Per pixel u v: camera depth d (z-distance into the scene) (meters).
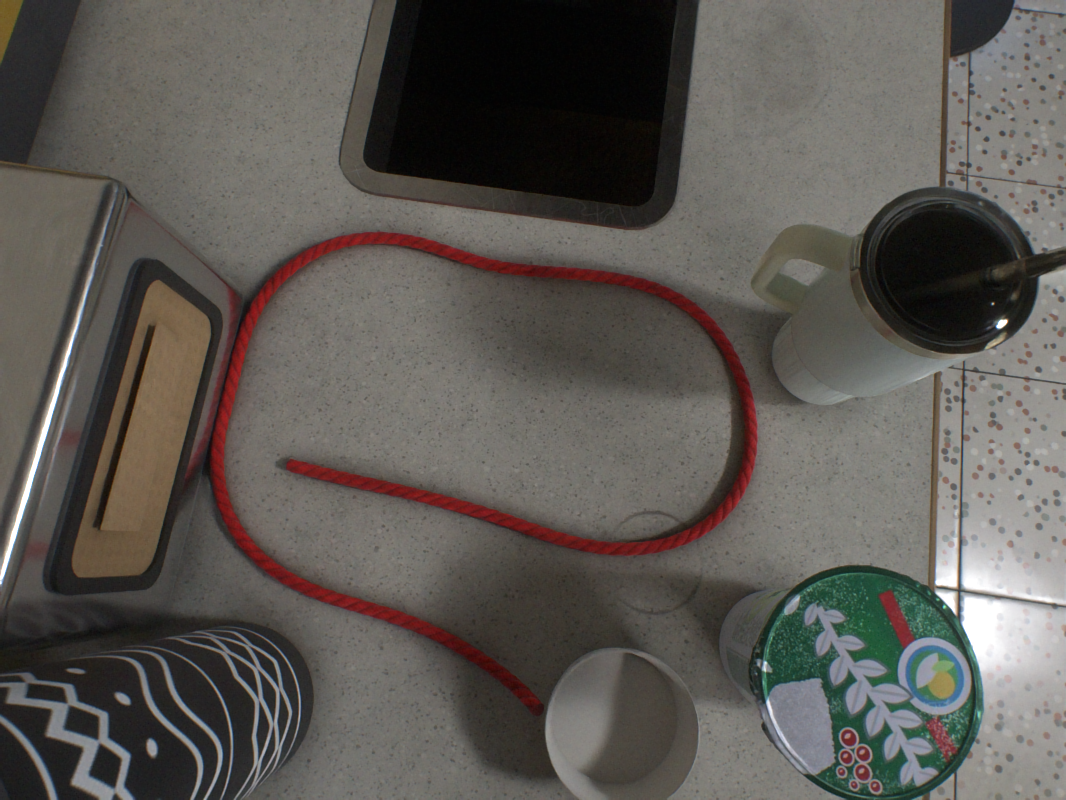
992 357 1.341
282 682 0.295
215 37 0.408
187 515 0.339
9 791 0.145
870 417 0.360
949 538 1.269
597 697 0.327
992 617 1.240
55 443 0.242
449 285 0.375
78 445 0.253
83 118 0.396
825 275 0.281
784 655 0.243
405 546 0.346
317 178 0.388
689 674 0.333
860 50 0.405
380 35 0.406
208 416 0.346
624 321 0.371
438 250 0.373
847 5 0.412
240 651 0.282
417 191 0.385
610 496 0.351
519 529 0.342
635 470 0.354
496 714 0.330
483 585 0.342
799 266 0.377
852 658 0.243
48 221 0.253
